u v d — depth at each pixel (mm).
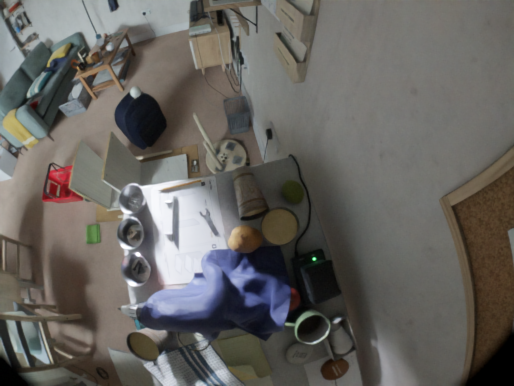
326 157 485
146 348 219
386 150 265
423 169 191
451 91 133
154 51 2384
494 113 81
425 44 152
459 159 133
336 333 287
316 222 507
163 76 2035
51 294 688
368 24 236
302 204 540
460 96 122
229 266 444
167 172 1360
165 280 416
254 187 507
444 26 116
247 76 1448
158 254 457
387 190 270
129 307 228
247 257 459
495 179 77
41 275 757
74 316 600
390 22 193
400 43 190
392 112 239
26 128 1212
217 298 271
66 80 1829
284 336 327
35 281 696
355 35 274
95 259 968
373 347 237
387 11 190
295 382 227
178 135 1571
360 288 348
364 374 220
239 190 507
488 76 81
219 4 679
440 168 162
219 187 578
